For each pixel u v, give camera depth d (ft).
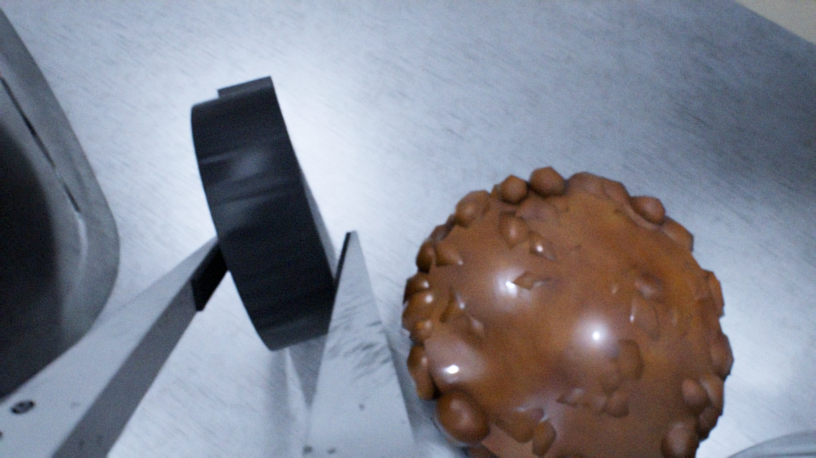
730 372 0.663
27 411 0.324
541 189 0.692
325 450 0.296
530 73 0.863
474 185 0.798
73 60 0.835
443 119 0.830
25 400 0.333
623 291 0.631
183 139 0.801
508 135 0.827
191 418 0.682
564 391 0.601
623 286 0.633
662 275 0.655
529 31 0.889
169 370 0.698
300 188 0.494
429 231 0.773
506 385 0.608
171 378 0.695
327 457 0.291
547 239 0.656
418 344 0.656
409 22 0.884
